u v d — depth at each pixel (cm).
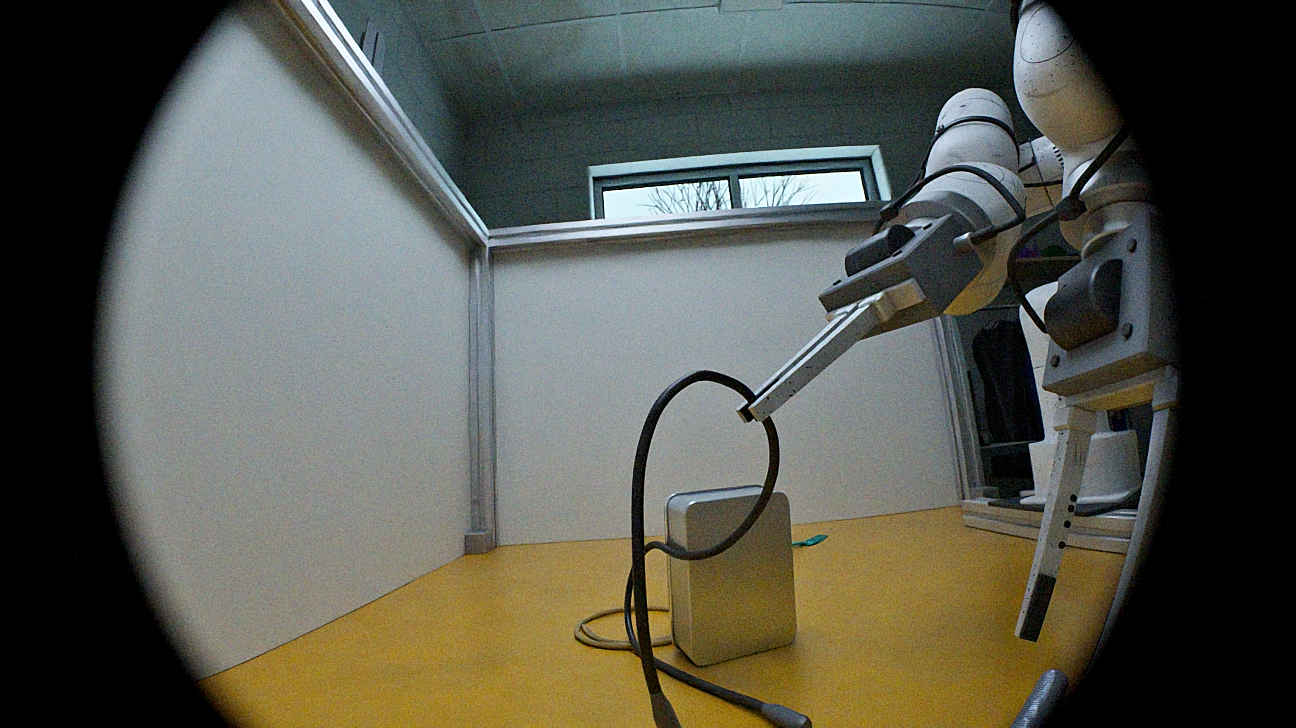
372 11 162.3
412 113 196.7
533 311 99.0
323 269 50.0
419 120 203.5
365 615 47.8
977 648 29.1
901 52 230.2
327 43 45.1
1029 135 246.7
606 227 98.7
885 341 95.5
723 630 33.4
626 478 92.0
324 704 27.6
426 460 71.8
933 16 205.3
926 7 199.8
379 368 60.6
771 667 31.4
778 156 257.1
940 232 28.1
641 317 98.0
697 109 258.7
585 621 43.6
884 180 247.5
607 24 209.3
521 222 251.2
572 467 92.7
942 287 27.3
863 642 33.5
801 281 98.4
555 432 94.1
